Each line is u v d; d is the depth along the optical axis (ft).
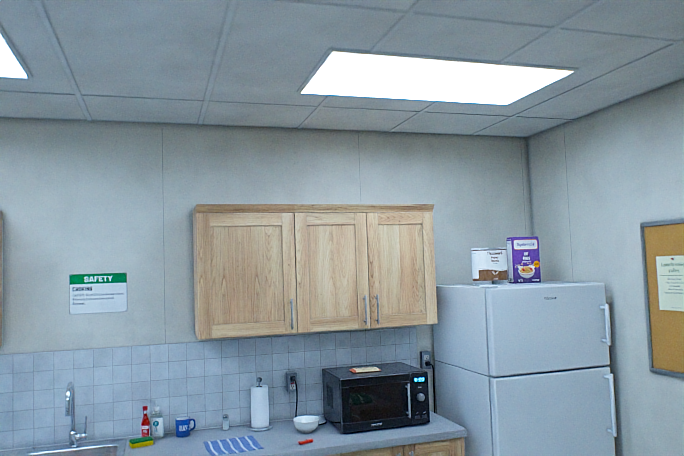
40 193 10.709
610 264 11.362
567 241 12.551
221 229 10.583
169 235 11.324
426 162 13.049
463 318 11.359
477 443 10.916
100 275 10.901
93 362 10.749
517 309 10.582
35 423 10.399
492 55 8.354
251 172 11.881
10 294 10.447
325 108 10.761
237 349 11.528
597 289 11.123
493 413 10.379
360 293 11.241
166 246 11.293
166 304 11.216
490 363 10.453
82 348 10.729
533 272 12.158
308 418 11.081
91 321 10.806
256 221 10.754
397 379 10.869
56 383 10.545
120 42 7.423
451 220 13.127
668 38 7.923
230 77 8.906
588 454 10.803
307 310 10.913
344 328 11.098
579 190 12.171
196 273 10.598
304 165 12.218
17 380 10.365
